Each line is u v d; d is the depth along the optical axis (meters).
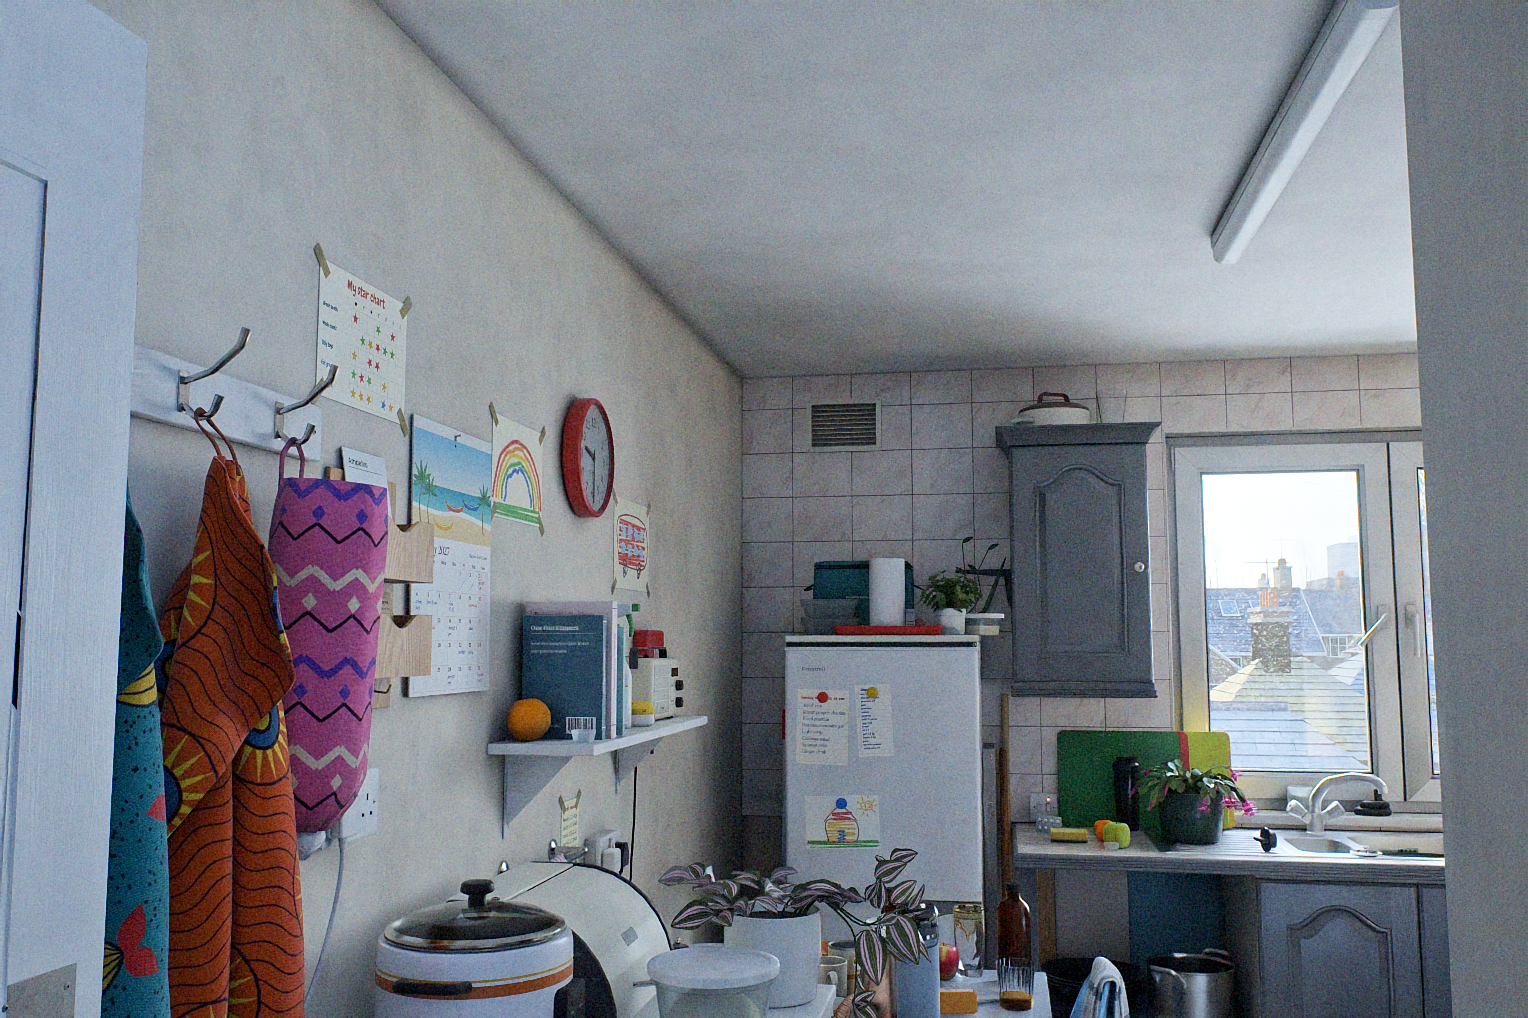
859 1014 2.056
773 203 2.690
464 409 2.129
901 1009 2.383
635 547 3.113
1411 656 4.078
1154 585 4.167
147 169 1.340
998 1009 2.635
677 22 1.903
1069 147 2.386
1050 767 4.170
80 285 1.003
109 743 1.023
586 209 2.727
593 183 2.572
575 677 2.292
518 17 1.888
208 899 1.241
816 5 1.853
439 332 2.038
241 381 1.472
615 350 2.985
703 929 3.747
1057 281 3.274
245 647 1.313
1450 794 0.119
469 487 2.126
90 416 1.010
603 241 2.909
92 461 1.011
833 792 3.654
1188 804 3.750
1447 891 0.120
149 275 1.340
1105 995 2.519
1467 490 0.080
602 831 2.805
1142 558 3.873
